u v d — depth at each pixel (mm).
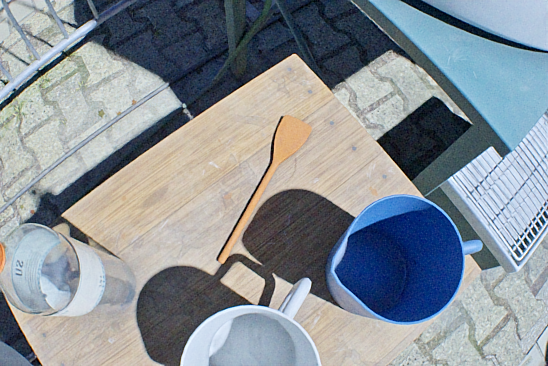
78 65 1287
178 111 1220
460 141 565
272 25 1353
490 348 1053
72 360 516
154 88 1263
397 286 567
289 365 529
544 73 496
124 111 1217
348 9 1392
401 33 502
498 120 464
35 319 530
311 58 844
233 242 573
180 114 1238
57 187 1153
